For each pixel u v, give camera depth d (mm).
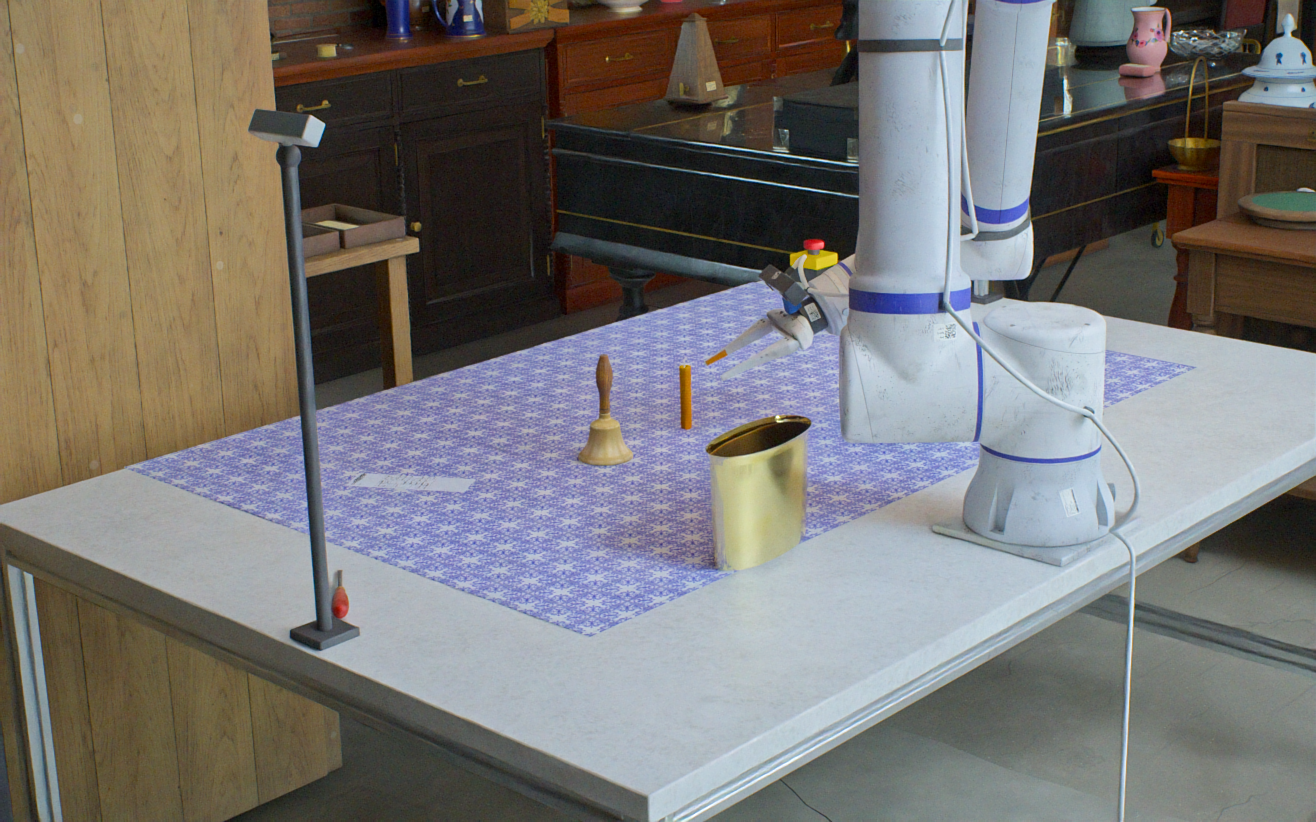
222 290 3319
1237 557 4646
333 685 2377
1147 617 3810
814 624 2443
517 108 6538
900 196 2576
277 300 3403
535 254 6716
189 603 2552
